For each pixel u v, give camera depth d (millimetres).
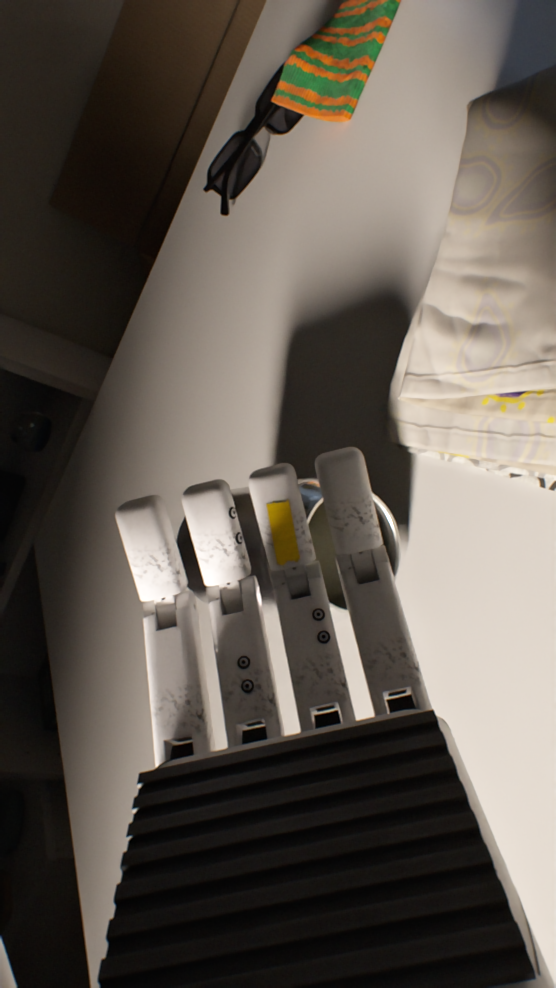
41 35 1028
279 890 119
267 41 635
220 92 1108
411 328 305
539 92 273
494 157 291
